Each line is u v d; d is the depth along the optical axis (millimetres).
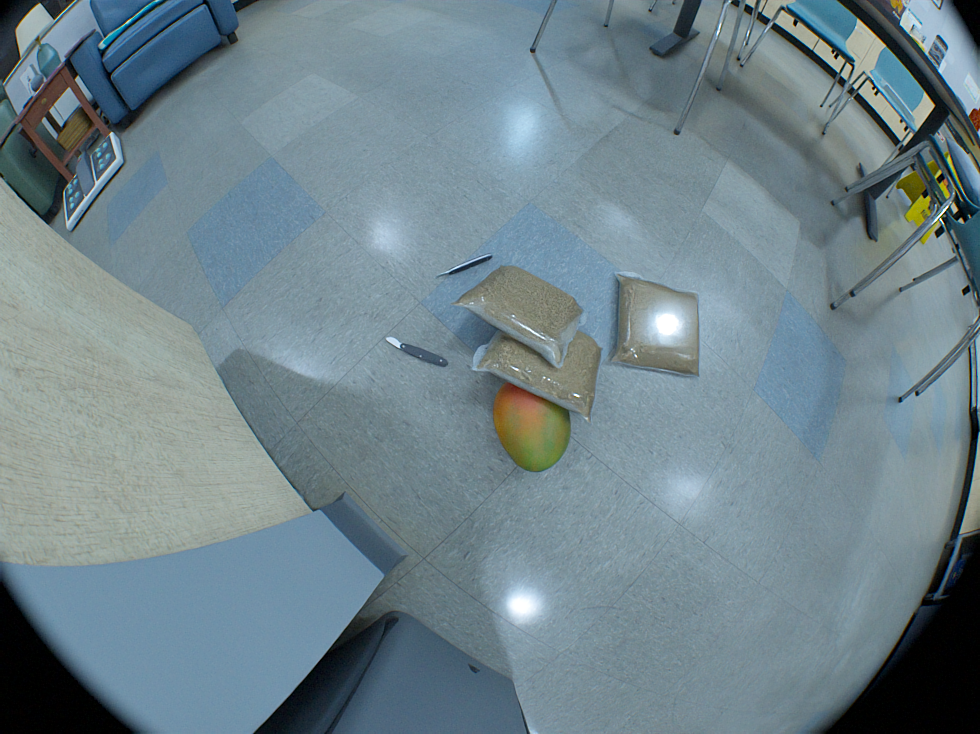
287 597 181
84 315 194
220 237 661
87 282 222
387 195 699
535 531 453
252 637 113
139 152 844
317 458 490
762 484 457
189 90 998
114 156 781
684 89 938
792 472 458
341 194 702
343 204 691
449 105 827
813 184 803
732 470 476
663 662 317
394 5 1185
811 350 565
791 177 800
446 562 430
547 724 267
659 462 492
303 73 938
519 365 445
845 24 616
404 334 580
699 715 209
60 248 182
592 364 495
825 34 709
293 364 552
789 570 360
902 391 489
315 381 542
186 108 929
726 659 287
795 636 258
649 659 326
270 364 550
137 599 63
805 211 741
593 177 730
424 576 419
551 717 276
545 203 695
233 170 750
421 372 554
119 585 59
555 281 623
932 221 259
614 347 574
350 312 594
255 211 689
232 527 220
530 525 457
